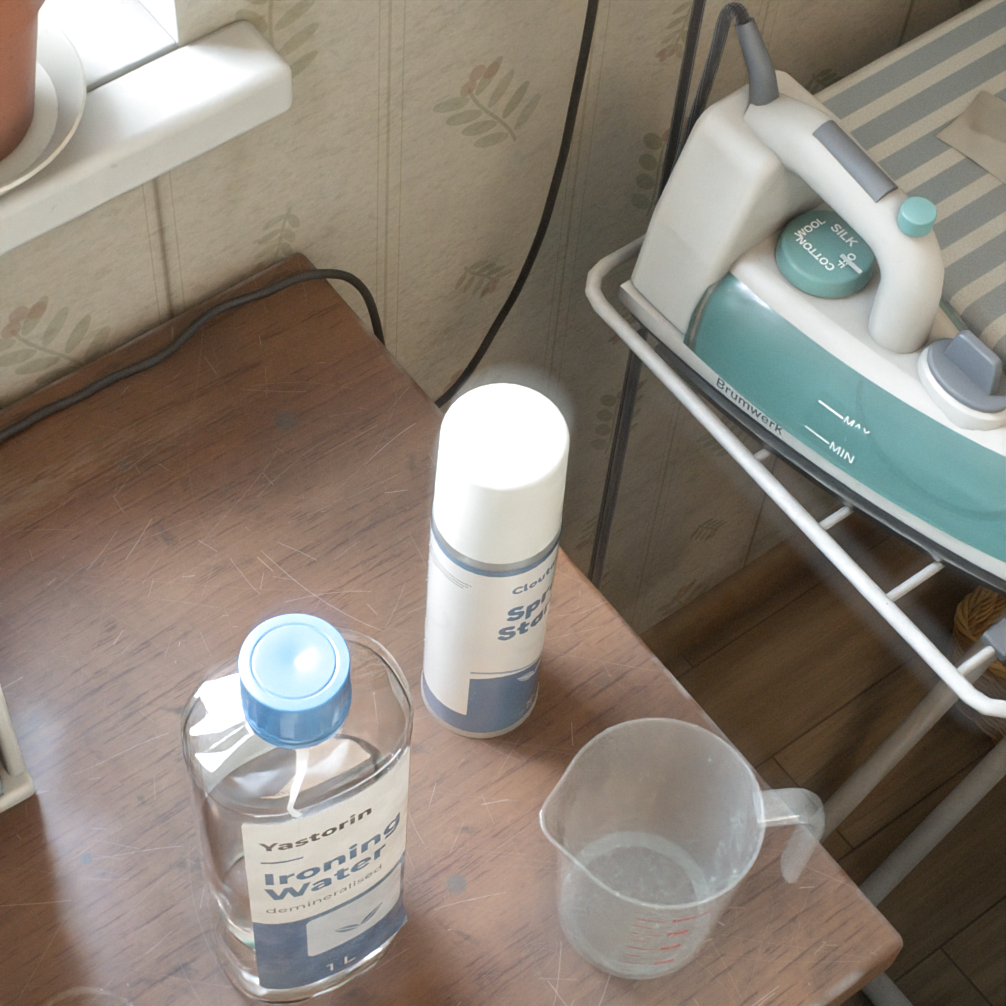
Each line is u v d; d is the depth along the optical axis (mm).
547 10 1094
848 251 1008
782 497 1022
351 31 1006
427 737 941
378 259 1165
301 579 980
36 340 1027
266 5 954
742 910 906
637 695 958
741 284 1017
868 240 958
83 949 882
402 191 1132
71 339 1044
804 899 910
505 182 1190
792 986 890
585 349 1404
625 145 1243
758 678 1940
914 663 1957
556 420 792
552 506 802
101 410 1024
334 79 1024
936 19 1375
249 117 939
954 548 1008
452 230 1192
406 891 903
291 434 1022
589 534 1638
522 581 832
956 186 1128
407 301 1217
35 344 1028
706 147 992
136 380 1034
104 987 874
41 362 1042
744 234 1004
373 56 1031
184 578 977
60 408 1020
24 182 890
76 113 889
